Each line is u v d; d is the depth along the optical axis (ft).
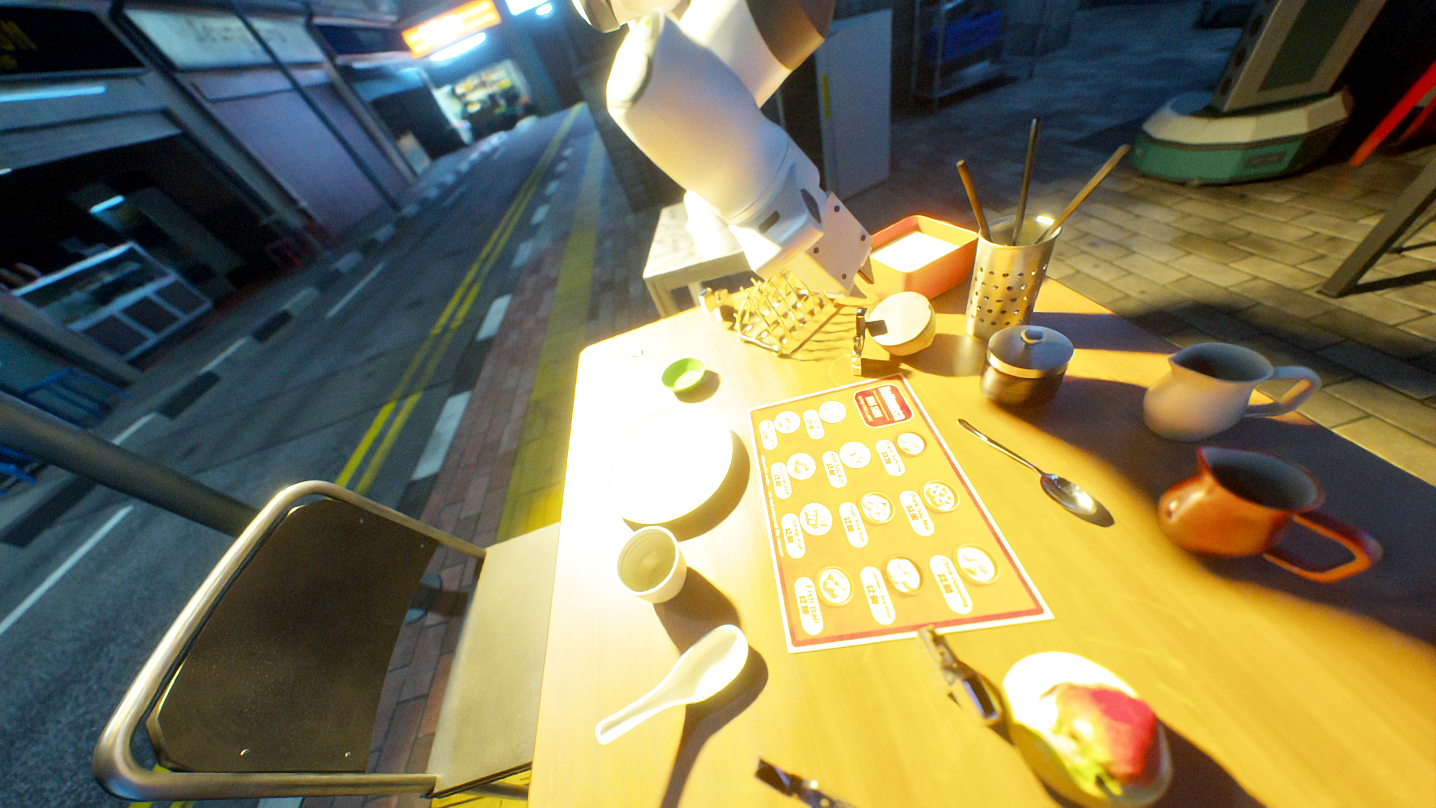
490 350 8.682
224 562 1.738
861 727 0.988
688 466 1.697
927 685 1.005
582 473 1.871
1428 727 0.755
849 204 8.406
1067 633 0.995
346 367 10.482
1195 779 0.792
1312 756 0.771
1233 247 4.713
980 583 1.116
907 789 0.895
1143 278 4.781
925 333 1.612
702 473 1.650
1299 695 0.825
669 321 2.580
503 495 5.462
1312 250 4.371
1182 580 0.999
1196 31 9.266
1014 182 7.101
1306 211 4.751
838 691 1.048
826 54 6.802
